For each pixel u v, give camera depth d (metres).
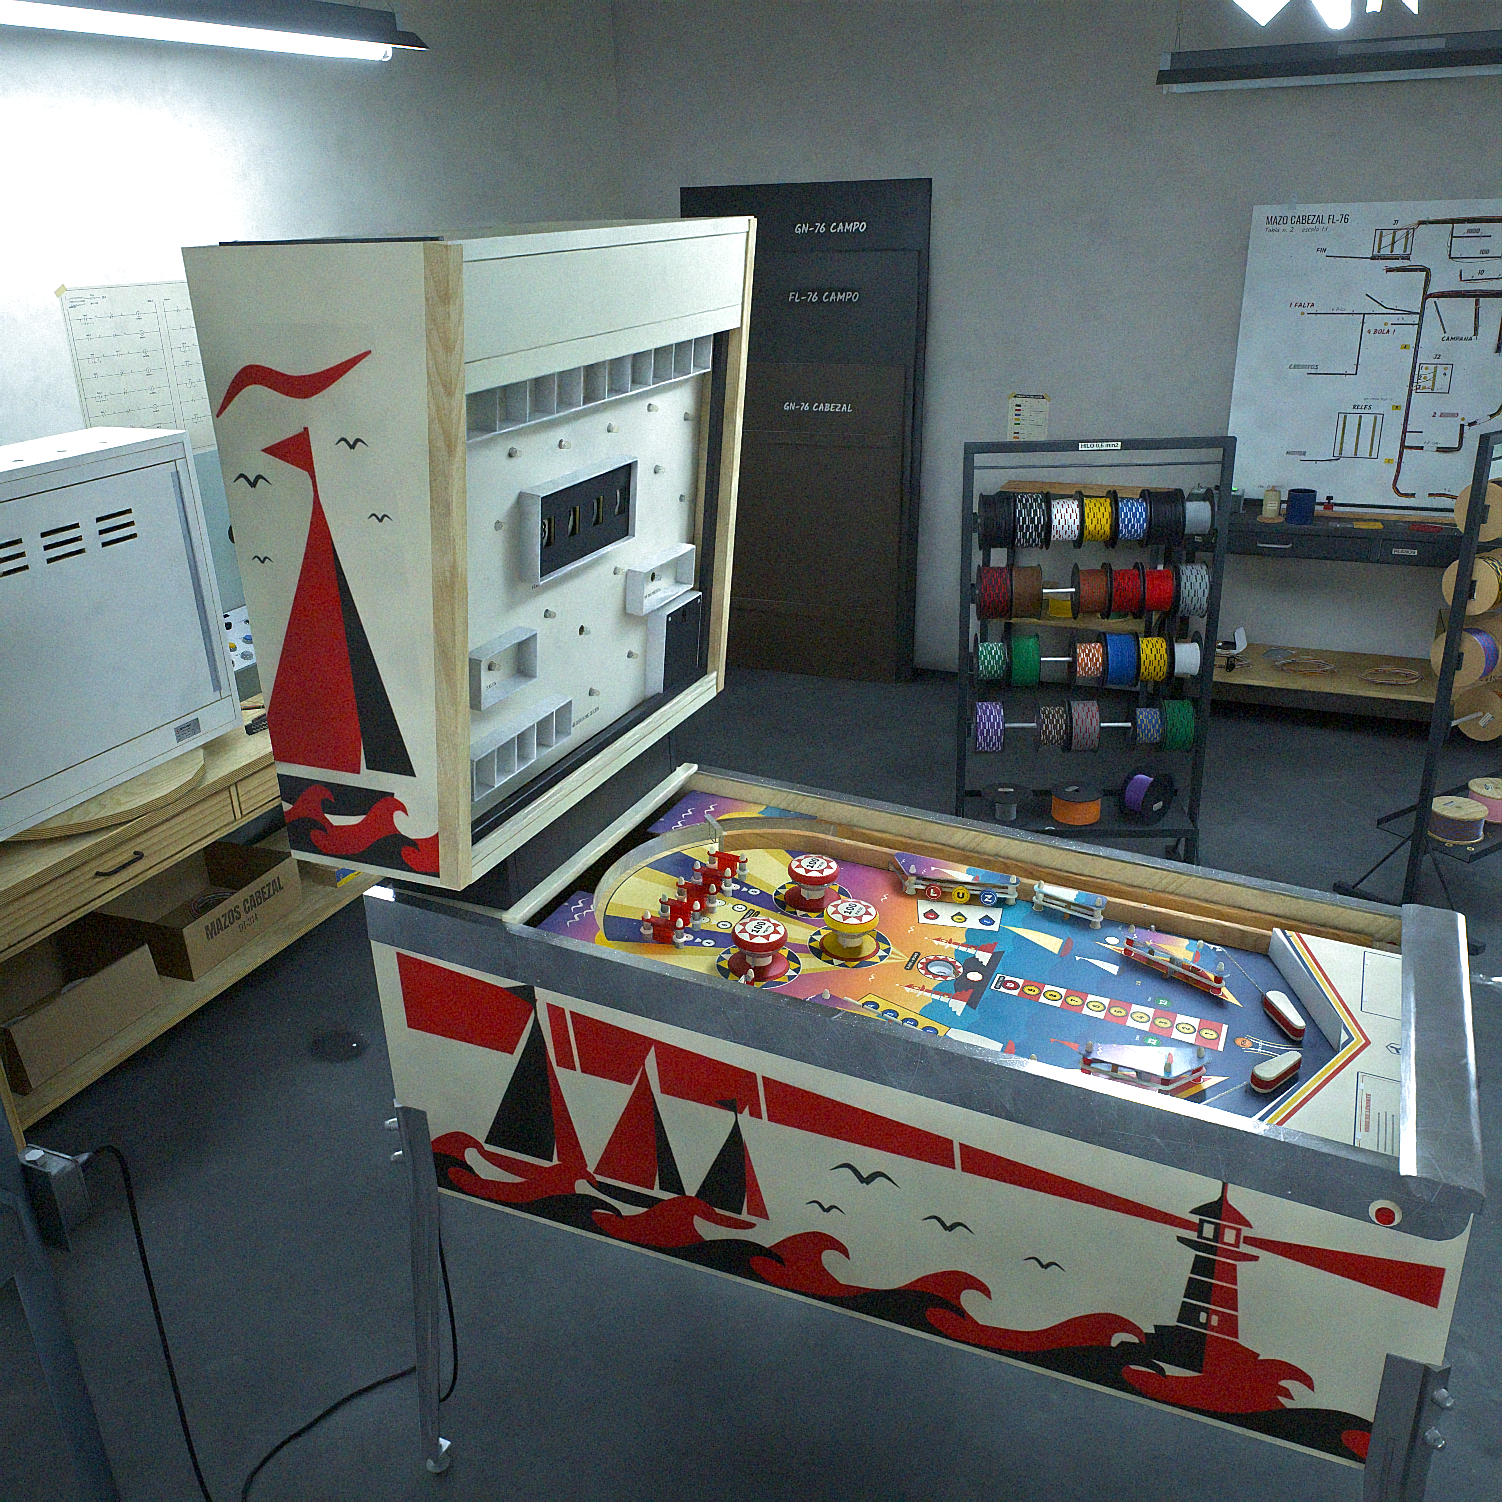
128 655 2.795
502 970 1.726
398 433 1.394
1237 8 4.326
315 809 1.644
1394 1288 1.380
